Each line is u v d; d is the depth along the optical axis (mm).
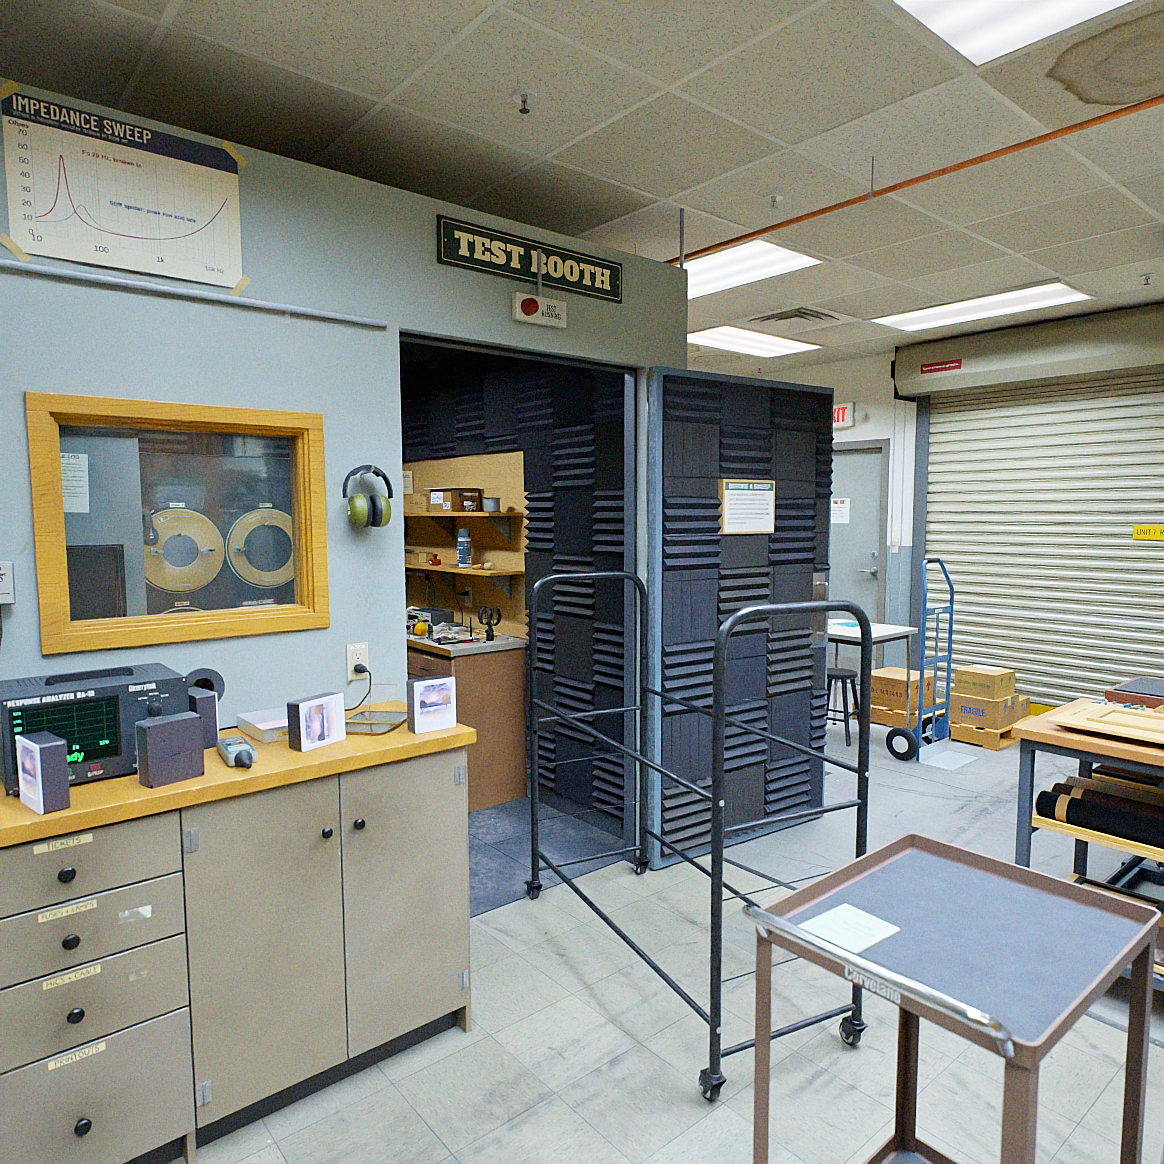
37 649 1963
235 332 2207
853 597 6839
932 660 4821
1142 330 4823
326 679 2440
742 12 2018
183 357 2128
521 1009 2433
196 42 2141
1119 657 5263
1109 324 4952
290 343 2305
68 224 1941
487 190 3129
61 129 1922
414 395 4875
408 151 2787
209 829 1807
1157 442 5040
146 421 2080
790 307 4947
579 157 2843
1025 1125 1024
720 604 3428
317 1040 2007
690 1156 1876
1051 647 5580
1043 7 1993
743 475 3447
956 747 5103
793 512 3625
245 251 2210
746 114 2541
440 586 4825
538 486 3976
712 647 3404
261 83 2346
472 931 2886
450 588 4737
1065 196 3211
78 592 4067
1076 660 5468
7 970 1579
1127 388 5142
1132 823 2381
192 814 1782
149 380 2080
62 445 3685
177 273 2097
